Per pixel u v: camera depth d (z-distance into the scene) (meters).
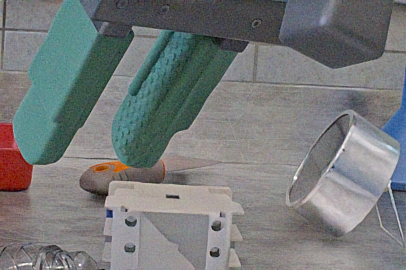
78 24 0.387
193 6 0.373
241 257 0.660
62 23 0.396
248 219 0.780
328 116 1.067
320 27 0.296
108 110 1.022
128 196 0.594
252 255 0.667
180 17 0.374
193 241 0.568
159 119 0.430
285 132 1.060
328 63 0.317
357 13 0.300
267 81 1.067
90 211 0.772
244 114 1.049
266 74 1.066
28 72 0.414
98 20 0.357
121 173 0.828
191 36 0.419
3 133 0.976
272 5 0.392
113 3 0.354
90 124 1.020
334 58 0.312
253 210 0.816
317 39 0.302
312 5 0.302
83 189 0.817
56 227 0.710
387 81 1.092
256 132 1.054
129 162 0.448
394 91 1.078
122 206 0.569
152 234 0.566
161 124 0.431
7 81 0.999
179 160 0.969
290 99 1.057
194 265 0.570
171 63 0.429
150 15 0.367
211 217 0.567
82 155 1.022
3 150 0.813
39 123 0.412
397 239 0.740
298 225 0.770
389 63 1.090
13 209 0.759
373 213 0.834
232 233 0.583
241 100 1.047
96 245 0.666
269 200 0.864
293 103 1.058
